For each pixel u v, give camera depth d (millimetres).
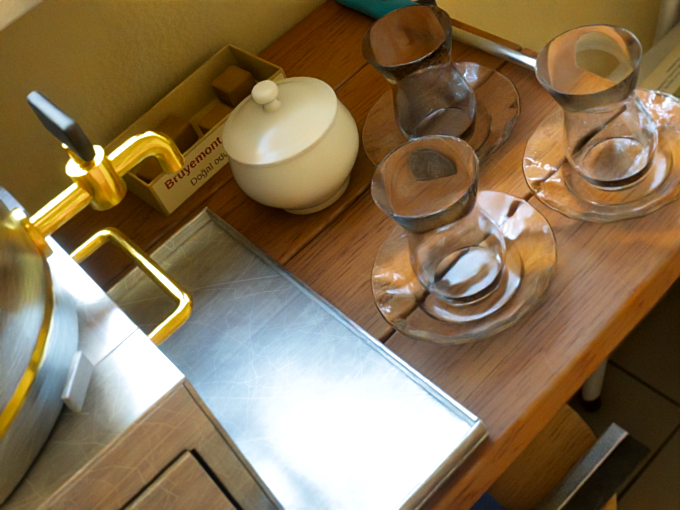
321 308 656
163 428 456
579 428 886
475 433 545
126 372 468
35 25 772
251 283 693
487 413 565
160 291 716
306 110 697
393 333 632
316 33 891
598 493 831
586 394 1342
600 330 580
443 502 535
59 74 795
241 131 705
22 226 501
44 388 451
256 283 691
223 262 716
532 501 854
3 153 786
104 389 465
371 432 577
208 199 781
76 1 787
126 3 813
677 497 1228
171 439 461
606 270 609
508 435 553
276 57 884
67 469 438
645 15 1234
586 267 615
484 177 698
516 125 725
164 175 763
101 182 519
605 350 587
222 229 742
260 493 507
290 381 622
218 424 476
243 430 606
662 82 1110
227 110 810
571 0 1142
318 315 653
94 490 443
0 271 441
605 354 589
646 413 1322
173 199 774
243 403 621
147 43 835
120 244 580
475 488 548
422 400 581
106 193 522
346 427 584
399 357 595
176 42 851
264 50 898
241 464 493
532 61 747
